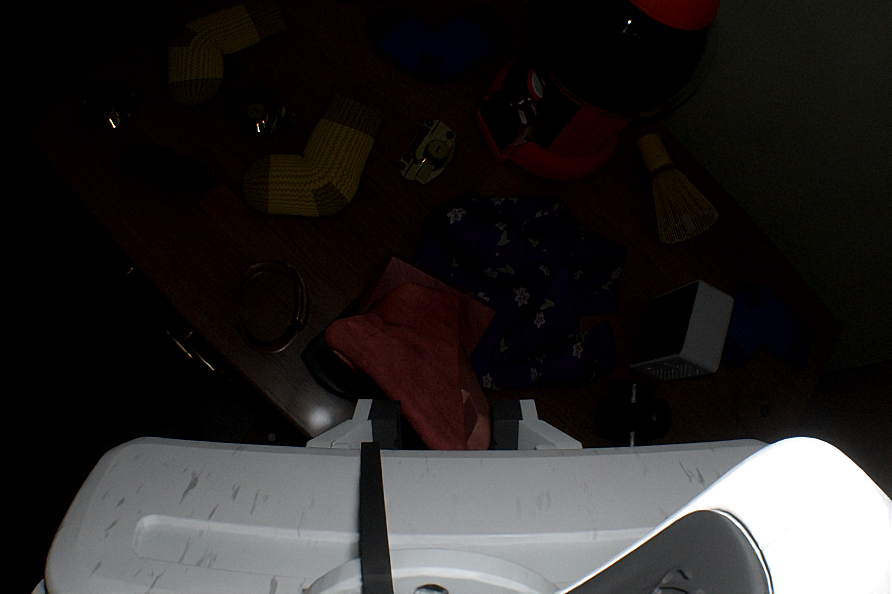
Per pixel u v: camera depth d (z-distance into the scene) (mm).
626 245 610
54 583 105
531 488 150
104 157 501
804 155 557
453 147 581
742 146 613
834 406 687
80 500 134
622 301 597
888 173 488
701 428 594
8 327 1179
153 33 533
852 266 612
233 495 143
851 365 731
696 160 655
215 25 536
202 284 506
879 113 449
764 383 623
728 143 625
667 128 675
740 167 638
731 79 554
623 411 536
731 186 671
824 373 758
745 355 609
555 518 139
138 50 526
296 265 529
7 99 1259
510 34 616
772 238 683
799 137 545
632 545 58
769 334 622
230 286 511
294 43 567
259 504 141
